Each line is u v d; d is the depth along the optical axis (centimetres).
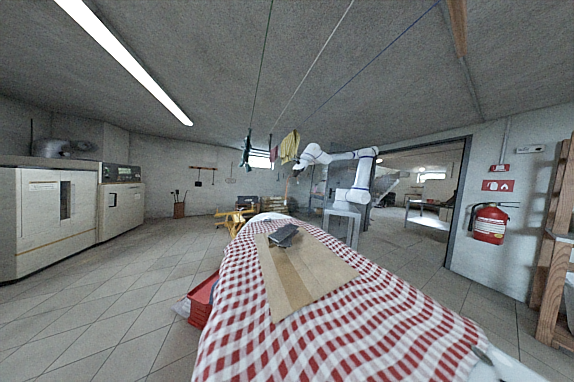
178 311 73.4
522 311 85.7
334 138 178.1
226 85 87.1
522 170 96.8
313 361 15.3
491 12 44.4
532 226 92.1
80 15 47.3
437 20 47.3
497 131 107.5
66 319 66.4
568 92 76.6
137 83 90.2
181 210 229.2
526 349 64.9
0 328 61.2
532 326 76.3
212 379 13.3
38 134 135.9
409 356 16.2
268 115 124.7
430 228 253.7
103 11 50.3
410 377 14.4
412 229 241.3
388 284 27.9
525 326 76.1
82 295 79.5
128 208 158.5
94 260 110.7
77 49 67.0
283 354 15.8
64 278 90.9
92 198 123.0
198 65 72.6
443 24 48.4
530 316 82.5
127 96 106.5
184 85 89.5
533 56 57.8
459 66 64.4
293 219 69.1
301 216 287.0
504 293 99.7
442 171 443.1
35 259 90.8
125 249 128.8
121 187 147.0
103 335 60.8
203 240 155.6
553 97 81.1
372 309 22.1
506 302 92.1
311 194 283.1
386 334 18.5
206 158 252.3
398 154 245.7
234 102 106.3
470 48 56.0
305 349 16.3
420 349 17.0
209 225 204.0
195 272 103.6
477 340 18.3
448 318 21.1
